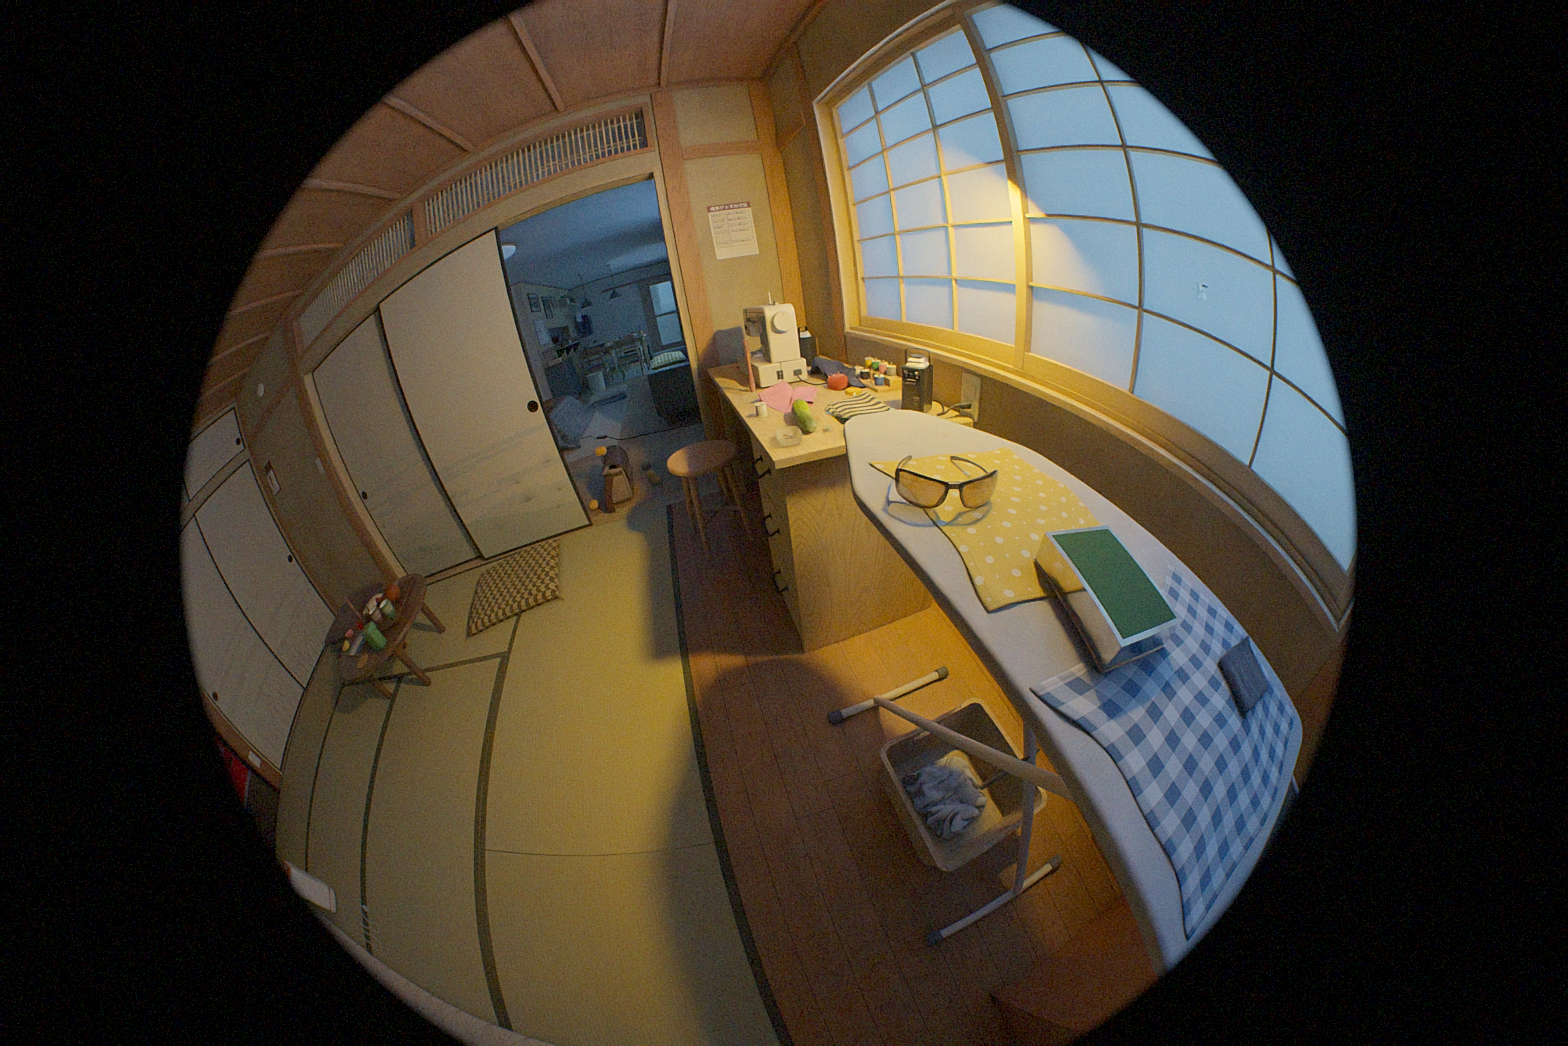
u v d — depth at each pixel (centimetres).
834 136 78.1
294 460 92.5
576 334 674.0
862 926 50.9
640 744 99.5
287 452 85.7
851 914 54.2
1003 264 57.5
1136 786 12.4
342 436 115.4
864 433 60.9
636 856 70.4
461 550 192.7
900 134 56.4
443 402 136.1
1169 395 31.3
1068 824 54.9
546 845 70.0
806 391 107.1
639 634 136.4
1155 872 6.2
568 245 316.7
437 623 142.9
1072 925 29.8
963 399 83.1
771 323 108.0
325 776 57.9
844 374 109.6
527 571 167.5
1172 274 19.6
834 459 80.9
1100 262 32.4
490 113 39.0
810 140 84.2
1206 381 22.6
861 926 50.9
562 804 81.9
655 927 53.4
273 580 88.0
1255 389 13.0
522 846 68.1
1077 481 42.0
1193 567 31.2
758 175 116.7
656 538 186.4
